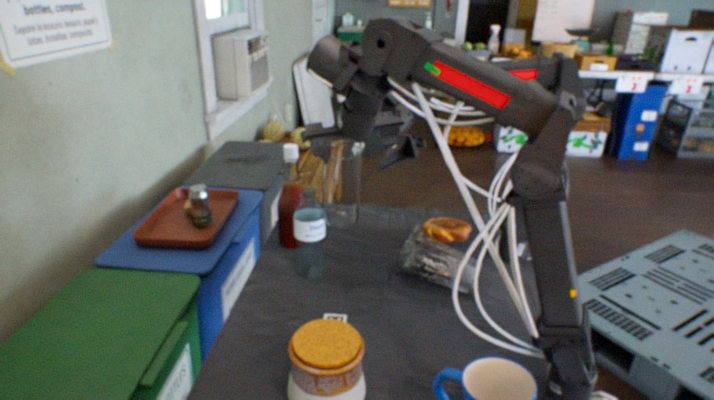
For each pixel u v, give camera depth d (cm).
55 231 123.9
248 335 82.9
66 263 129.0
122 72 149.6
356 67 63.8
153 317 103.3
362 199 328.1
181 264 122.5
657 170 391.6
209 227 140.1
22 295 114.0
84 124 132.8
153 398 97.3
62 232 126.6
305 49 437.4
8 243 108.8
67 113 125.7
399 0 589.9
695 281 217.8
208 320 129.4
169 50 179.2
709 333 185.2
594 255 266.2
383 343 81.8
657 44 392.5
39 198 117.6
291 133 314.6
